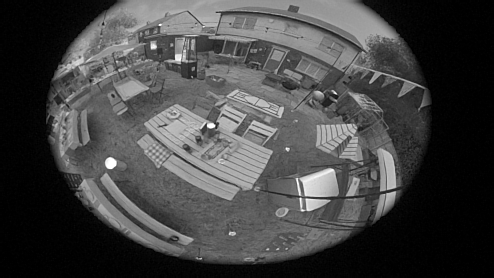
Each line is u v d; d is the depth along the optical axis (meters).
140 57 6.190
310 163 2.058
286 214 1.012
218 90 3.476
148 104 2.368
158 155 1.200
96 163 0.741
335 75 4.485
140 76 3.421
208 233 0.562
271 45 5.036
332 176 0.948
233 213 1.017
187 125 1.408
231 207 1.123
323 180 0.900
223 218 0.907
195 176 1.140
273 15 2.944
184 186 1.257
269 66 6.364
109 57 3.567
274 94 4.136
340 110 3.885
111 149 1.174
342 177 1.119
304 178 0.955
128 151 1.340
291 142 2.445
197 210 0.954
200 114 1.992
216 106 2.869
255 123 1.720
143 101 2.408
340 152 2.318
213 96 2.969
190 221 0.721
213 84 3.476
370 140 3.127
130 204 0.426
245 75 5.083
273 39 4.620
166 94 2.827
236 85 3.997
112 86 2.503
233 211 1.049
